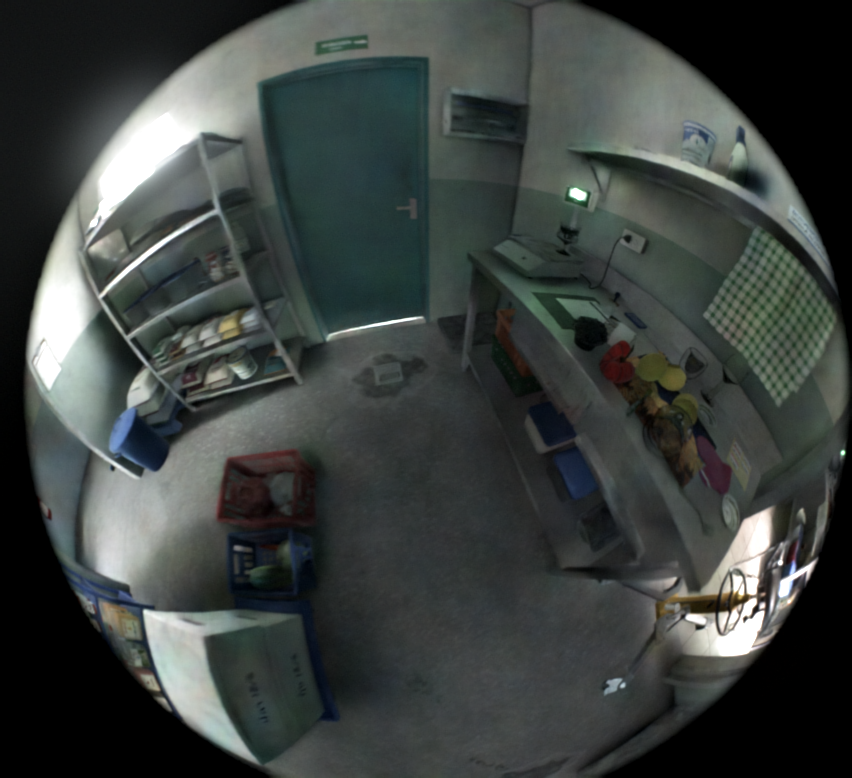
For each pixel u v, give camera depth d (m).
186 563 0.681
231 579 0.597
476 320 1.954
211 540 0.823
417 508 1.083
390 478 1.180
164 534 0.736
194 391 1.310
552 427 1.002
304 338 1.737
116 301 0.681
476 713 0.416
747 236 0.197
